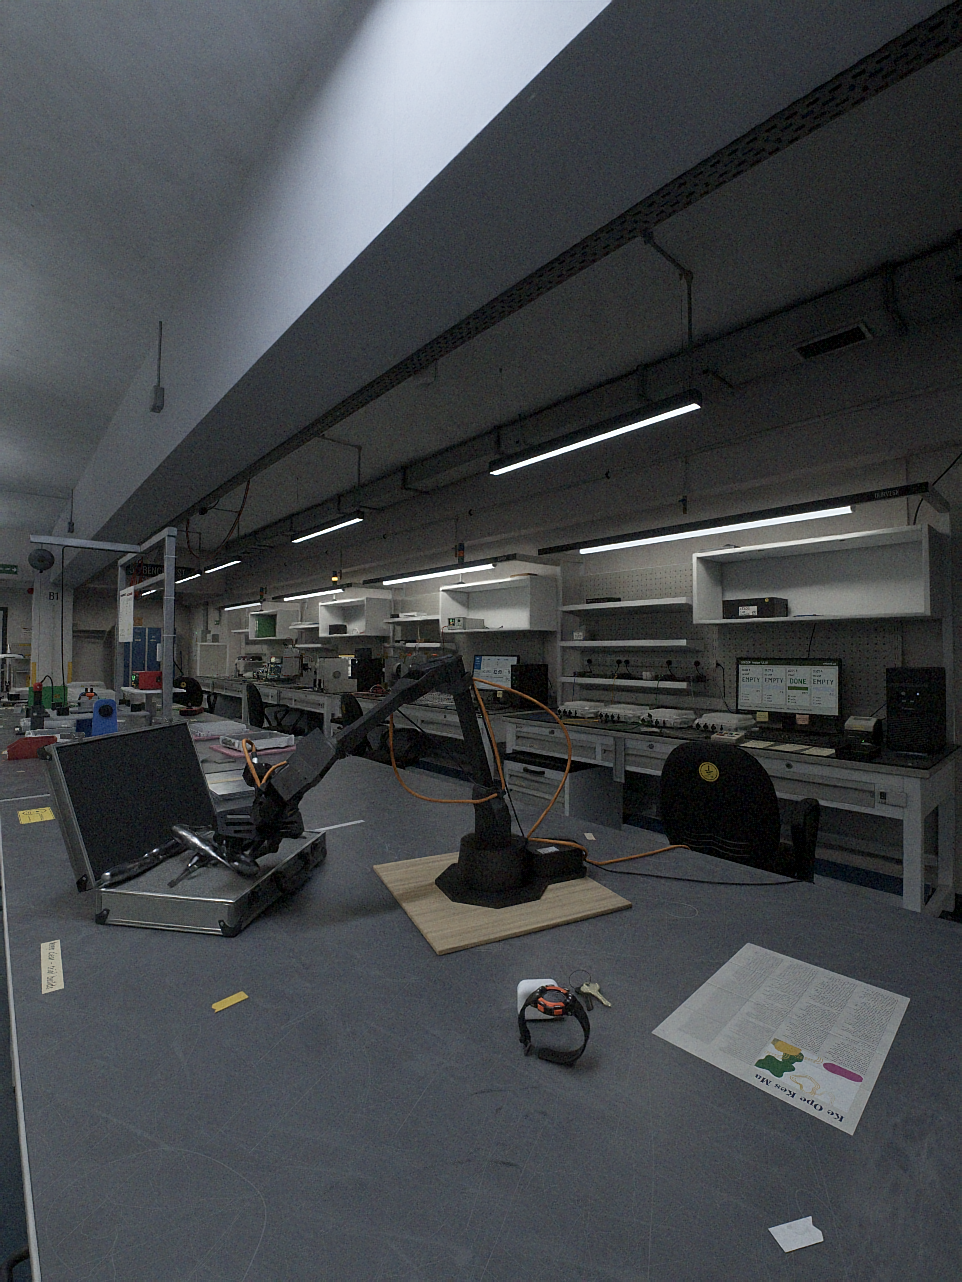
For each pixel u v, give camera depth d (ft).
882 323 8.803
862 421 9.686
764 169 6.751
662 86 3.209
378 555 21.592
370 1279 1.272
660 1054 2.037
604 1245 1.353
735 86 3.196
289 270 5.785
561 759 11.934
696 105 3.323
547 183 3.933
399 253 4.661
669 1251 1.336
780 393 10.729
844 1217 1.408
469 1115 1.763
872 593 9.835
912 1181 1.501
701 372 10.637
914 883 7.124
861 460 9.835
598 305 9.601
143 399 11.322
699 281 8.921
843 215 7.450
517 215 4.238
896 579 9.569
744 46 2.967
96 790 3.236
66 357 11.227
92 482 16.852
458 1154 1.619
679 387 11.148
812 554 10.583
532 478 15.614
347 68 4.950
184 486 11.402
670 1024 2.203
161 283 8.966
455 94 3.730
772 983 2.472
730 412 11.463
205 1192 1.482
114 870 3.041
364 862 3.932
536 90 3.247
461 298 5.275
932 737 8.039
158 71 5.551
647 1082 1.901
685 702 12.228
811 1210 1.430
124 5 4.922
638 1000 2.365
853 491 10.203
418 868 3.754
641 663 13.127
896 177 6.792
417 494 19.016
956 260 7.742
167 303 9.502
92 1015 2.220
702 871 3.775
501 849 3.366
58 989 2.383
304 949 2.767
